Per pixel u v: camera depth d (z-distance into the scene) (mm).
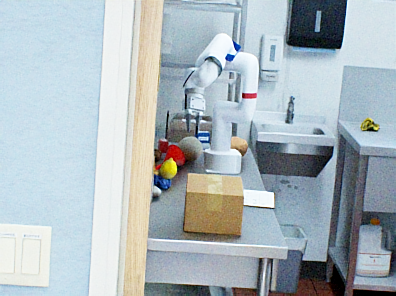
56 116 1856
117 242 1894
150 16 1964
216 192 3255
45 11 1818
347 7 5431
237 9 4654
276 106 5526
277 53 5374
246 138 5556
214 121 4095
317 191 5627
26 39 1827
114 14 1811
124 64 1829
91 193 1887
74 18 1822
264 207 3618
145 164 2021
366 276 5178
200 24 5426
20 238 1894
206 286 4258
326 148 5213
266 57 5377
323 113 5541
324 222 5663
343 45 5471
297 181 5612
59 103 1852
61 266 1913
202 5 4907
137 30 1898
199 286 4466
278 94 5513
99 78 1845
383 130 5384
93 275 1906
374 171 4936
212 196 3239
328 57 5481
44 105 1852
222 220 3256
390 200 4968
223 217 3253
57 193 1885
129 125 1933
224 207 3247
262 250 3175
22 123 1857
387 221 5673
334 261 5434
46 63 1837
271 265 3323
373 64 5496
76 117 1858
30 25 1822
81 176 1880
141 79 1987
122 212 1966
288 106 5468
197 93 3845
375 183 4948
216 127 4091
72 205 1890
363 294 5519
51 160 1872
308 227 5666
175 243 3162
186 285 4495
